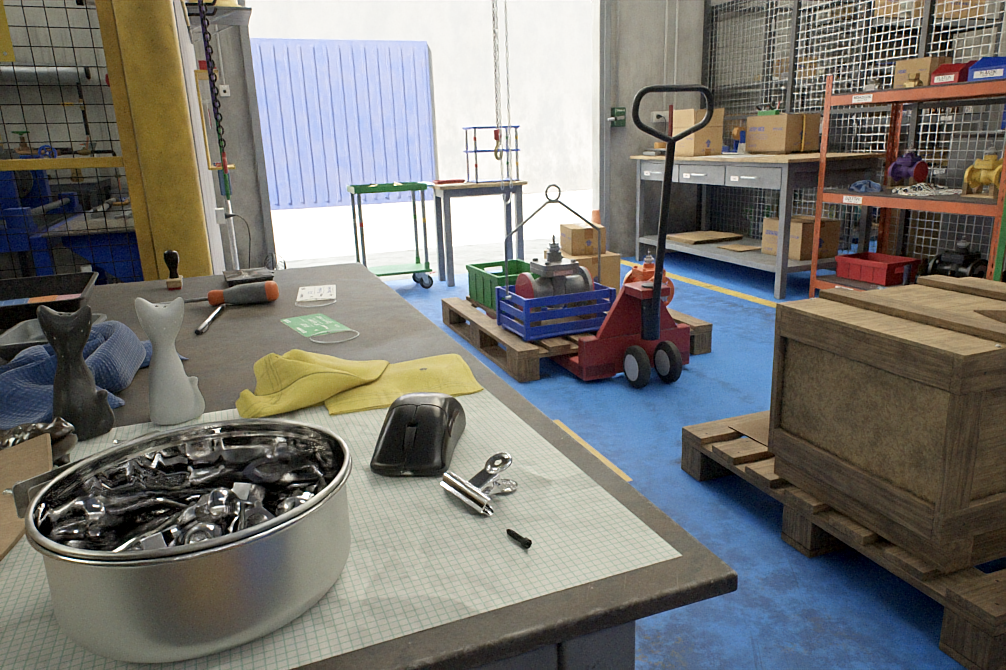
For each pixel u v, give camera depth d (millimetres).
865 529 1666
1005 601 1409
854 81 5878
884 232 4589
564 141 13408
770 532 1933
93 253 2247
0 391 684
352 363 763
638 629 1574
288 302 1131
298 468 468
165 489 458
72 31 4491
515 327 3341
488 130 12844
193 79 3183
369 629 368
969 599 1416
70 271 4781
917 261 4184
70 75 4386
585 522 461
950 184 4231
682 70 6037
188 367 815
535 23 12707
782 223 4414
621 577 404
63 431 534
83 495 413
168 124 1928
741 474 2019
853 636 1535
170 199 1969
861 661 1465
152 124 1916
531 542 433
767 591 1689
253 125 4890
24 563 440
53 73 4353
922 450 1500
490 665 413
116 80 2080
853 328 1600
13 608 397
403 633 364
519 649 362
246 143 4977
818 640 1526
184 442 460
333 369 689
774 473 1945
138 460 443
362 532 458
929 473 1492
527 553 429
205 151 3630
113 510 421
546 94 13076
